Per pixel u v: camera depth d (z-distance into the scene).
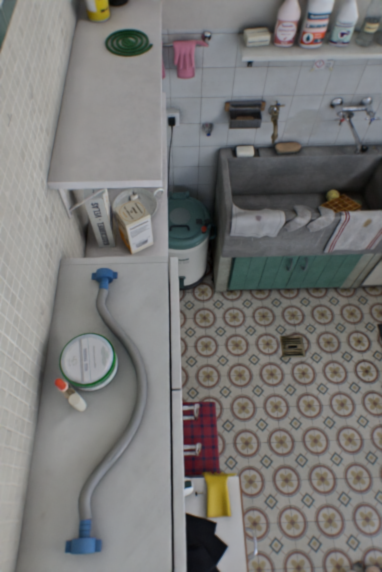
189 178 2.453
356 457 2.271
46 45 0.753
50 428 0.643
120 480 0.606
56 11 0.825
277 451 2.287
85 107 0.831
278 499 2.168
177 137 2.180
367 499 2.167
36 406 0.648
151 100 0.842
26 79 0.645
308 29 1.587
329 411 2.396
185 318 2.696
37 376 0.657
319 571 2.011
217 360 2.552
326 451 2.286
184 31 1.697
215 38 1.726
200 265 2.584
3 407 0.529
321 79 1.908
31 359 0.632
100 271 0.749
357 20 1.679
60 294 0.763
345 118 1.958
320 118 2.100
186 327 2.664
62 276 0.782
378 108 2.058
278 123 2.120
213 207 2.697
